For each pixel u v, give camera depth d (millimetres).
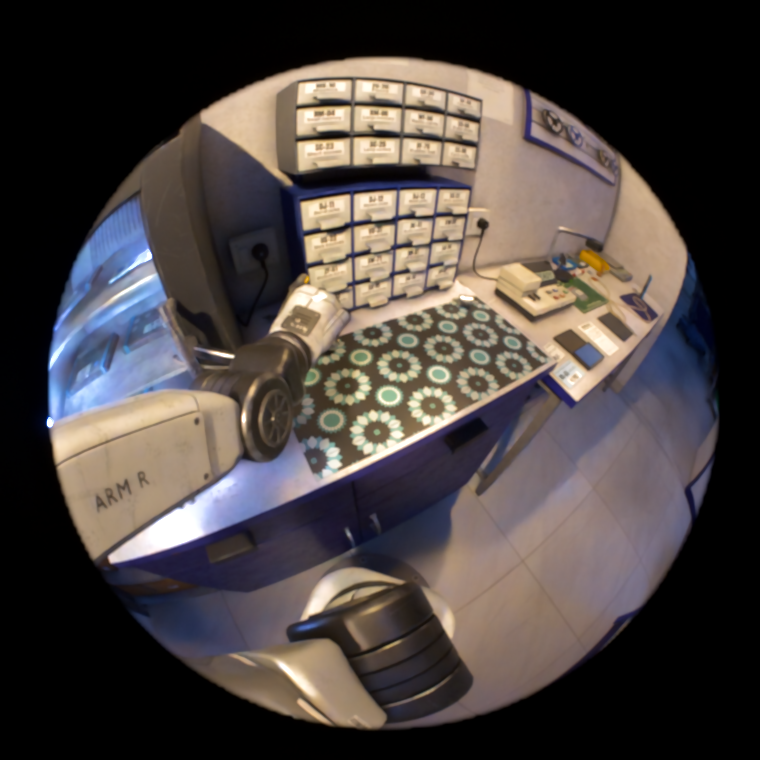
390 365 554
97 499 68
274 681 69
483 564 1033
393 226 537
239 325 610
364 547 1080
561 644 723
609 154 690
